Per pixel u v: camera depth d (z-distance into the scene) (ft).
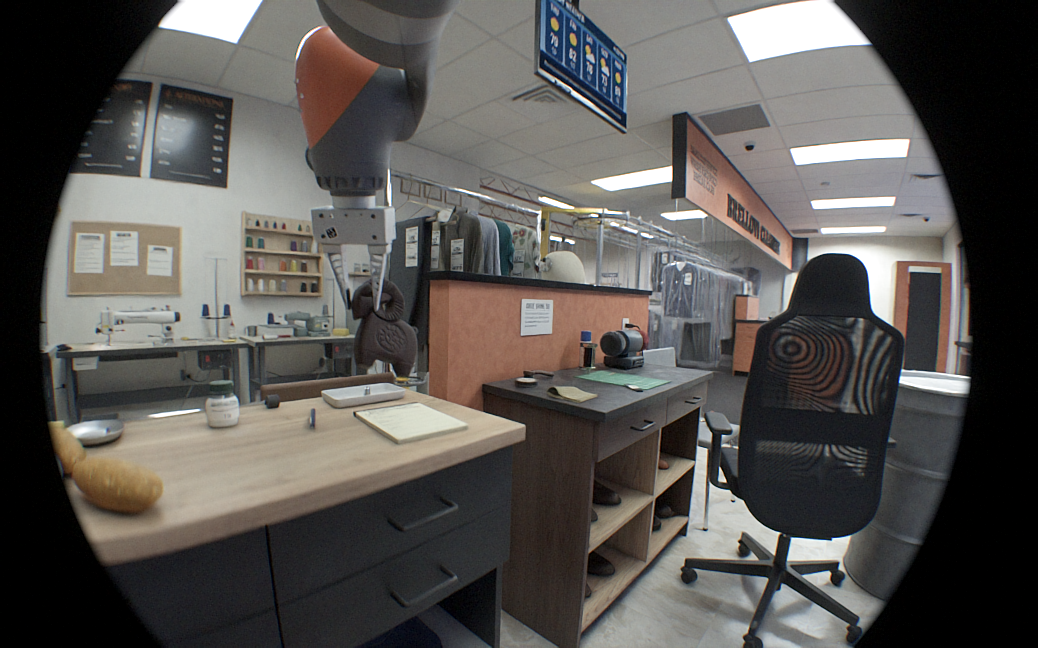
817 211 20.217
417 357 6.320
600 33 5.795
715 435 4.814
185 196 9.382
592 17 7.175
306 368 12.140
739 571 4.744
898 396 4.375
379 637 2.625
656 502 6.239
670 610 4.524
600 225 18.027
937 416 3.823
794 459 4.076
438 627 2.903
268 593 1.515
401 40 1.143
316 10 6.918
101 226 8.011
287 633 1.573
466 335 4.376
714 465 4.781
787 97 9.318
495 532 2.522
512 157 15.321
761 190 17.572
